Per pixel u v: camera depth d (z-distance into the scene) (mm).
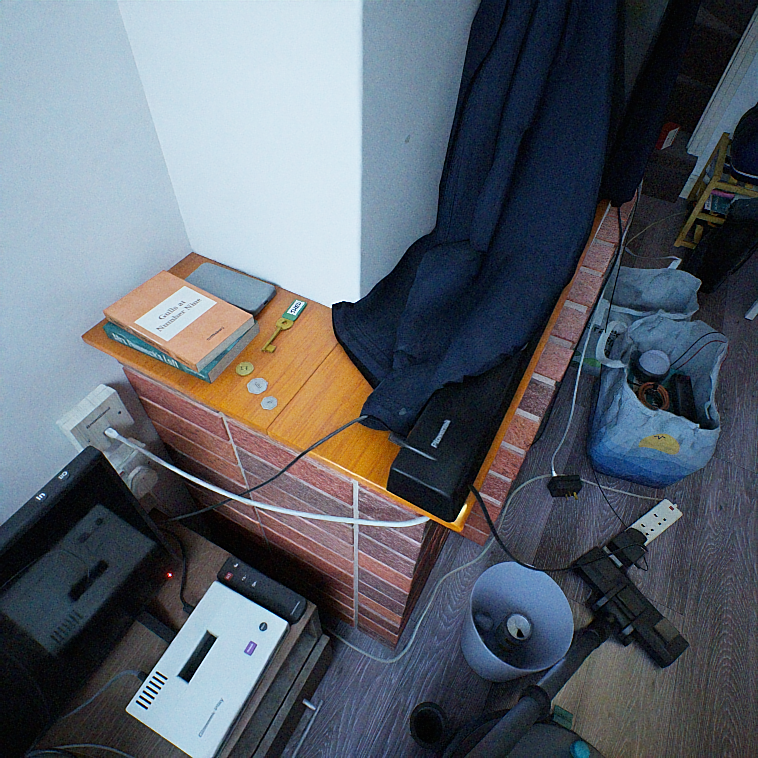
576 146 672
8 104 520
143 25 582
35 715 678
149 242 753
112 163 650
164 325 672
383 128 585
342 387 662
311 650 998
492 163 696
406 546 732
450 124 777
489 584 1160
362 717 1131
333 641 1228
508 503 1471
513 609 1243
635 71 623
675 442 1354
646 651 1238
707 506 1494
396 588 884
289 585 1269
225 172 678
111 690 792
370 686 1170
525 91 620
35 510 549
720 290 2145
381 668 1194
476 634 1003
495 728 715
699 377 1533
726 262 1979
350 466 587
